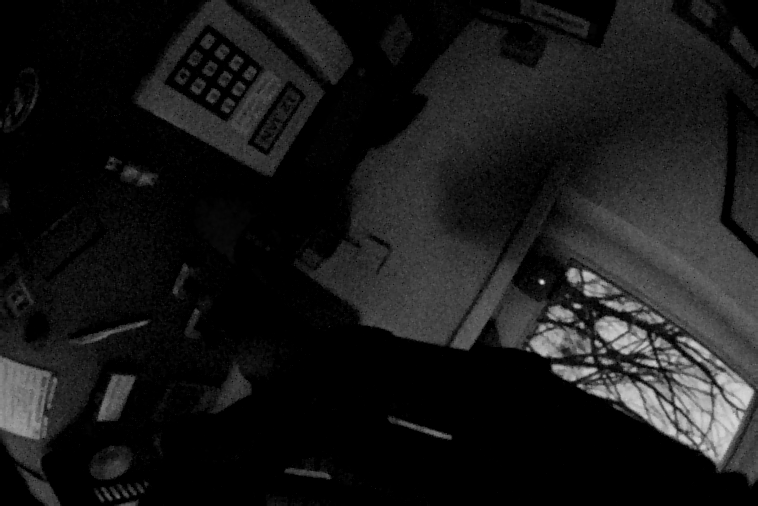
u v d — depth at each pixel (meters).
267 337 0.122
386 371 0.108
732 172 0.472
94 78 0.200
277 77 0.346
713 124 0.516
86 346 0.322
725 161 0.496
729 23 0.304
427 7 0.557
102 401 0.357
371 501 0.125
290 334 0.125
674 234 0.511
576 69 0.628
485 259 0.593
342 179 0.663
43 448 0.251
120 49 0.206
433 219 0.631
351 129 0.543
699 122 0.528
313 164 0.513
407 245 0.632
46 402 0.263
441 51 0.703
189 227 0.410
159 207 0.353
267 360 0.117
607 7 0.540
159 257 0.387
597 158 0.579
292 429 0.124
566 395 0.069
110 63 0.206
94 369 0.344
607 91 0.600
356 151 0.651
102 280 0.318
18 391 0.208
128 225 0.324
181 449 0.087
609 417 0.057
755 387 0.452
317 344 0.122
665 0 0.485
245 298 0.515
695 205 0.507
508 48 0.633
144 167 0.287
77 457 0.330
